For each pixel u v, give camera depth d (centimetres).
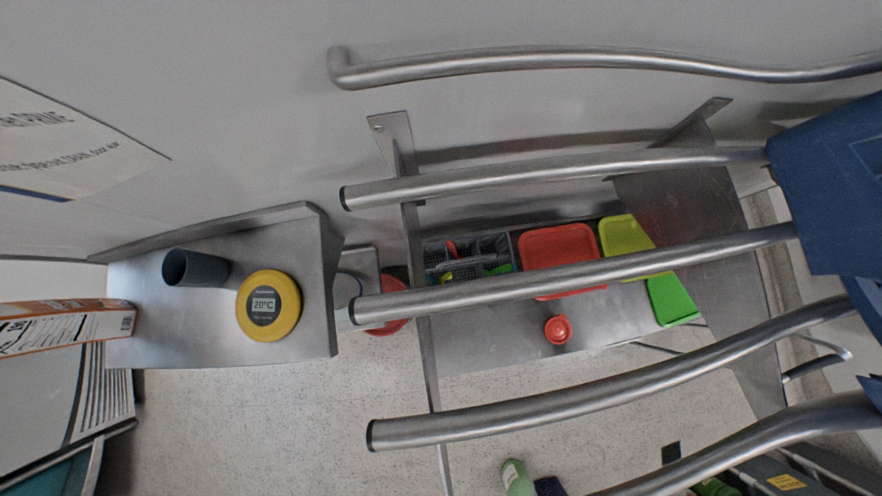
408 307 18.6
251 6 9.8
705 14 12.4
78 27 8.3
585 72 18.8
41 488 93.8
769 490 91.3
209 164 21.9
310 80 15.9
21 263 88.6
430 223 58.3
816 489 94.2
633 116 25.6
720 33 13.8
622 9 12.9
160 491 116.3
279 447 126.8
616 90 21.2
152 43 9.4
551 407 17.2
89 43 8.8
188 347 34.7
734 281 24.6
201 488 118.2
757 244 19.6
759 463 110.3
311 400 132.7
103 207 21.7
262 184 28.2
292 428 129.3
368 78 13.4
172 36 9.5
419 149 27.5
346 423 130.4
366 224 51.2
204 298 36.3
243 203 31.8
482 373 135.8
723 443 16.9
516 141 28.7
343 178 30.9
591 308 60.0
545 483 119.2
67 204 19.3
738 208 23.1
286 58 13.8
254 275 35.7
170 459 121.2
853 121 15.3
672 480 15.7
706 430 125.2
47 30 8.3
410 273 21.6
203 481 119.4
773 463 107.9
